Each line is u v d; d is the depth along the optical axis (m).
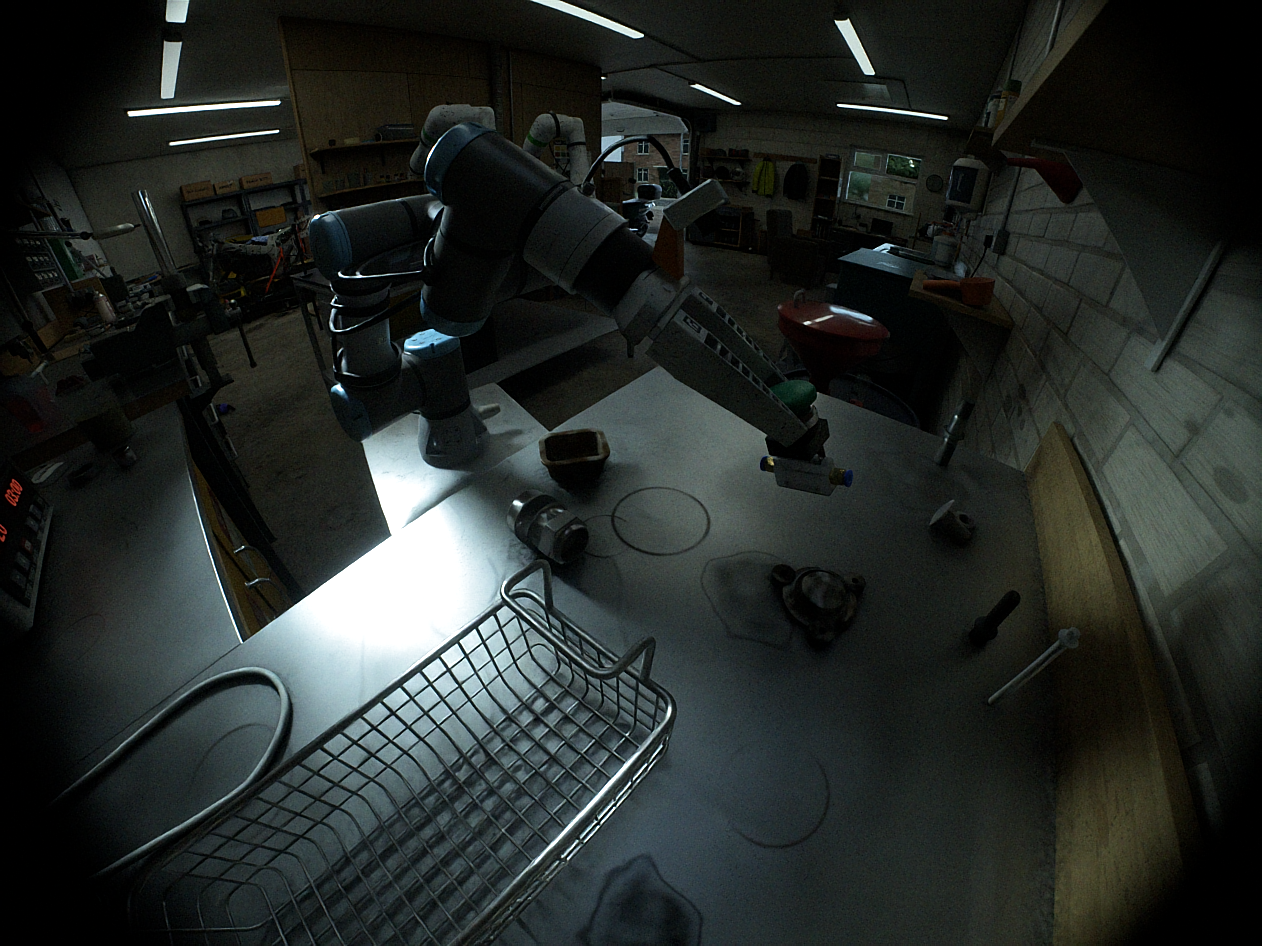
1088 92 0.145
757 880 0.180
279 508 1.632
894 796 0.211
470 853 0.187
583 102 3.842
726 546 0.398
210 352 0.922
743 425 0.569
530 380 2.629
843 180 5.665
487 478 0.470
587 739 0.253
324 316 3.247
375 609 0.323
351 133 2.310
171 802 0.169
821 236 6.249
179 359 0.813
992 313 0.899
